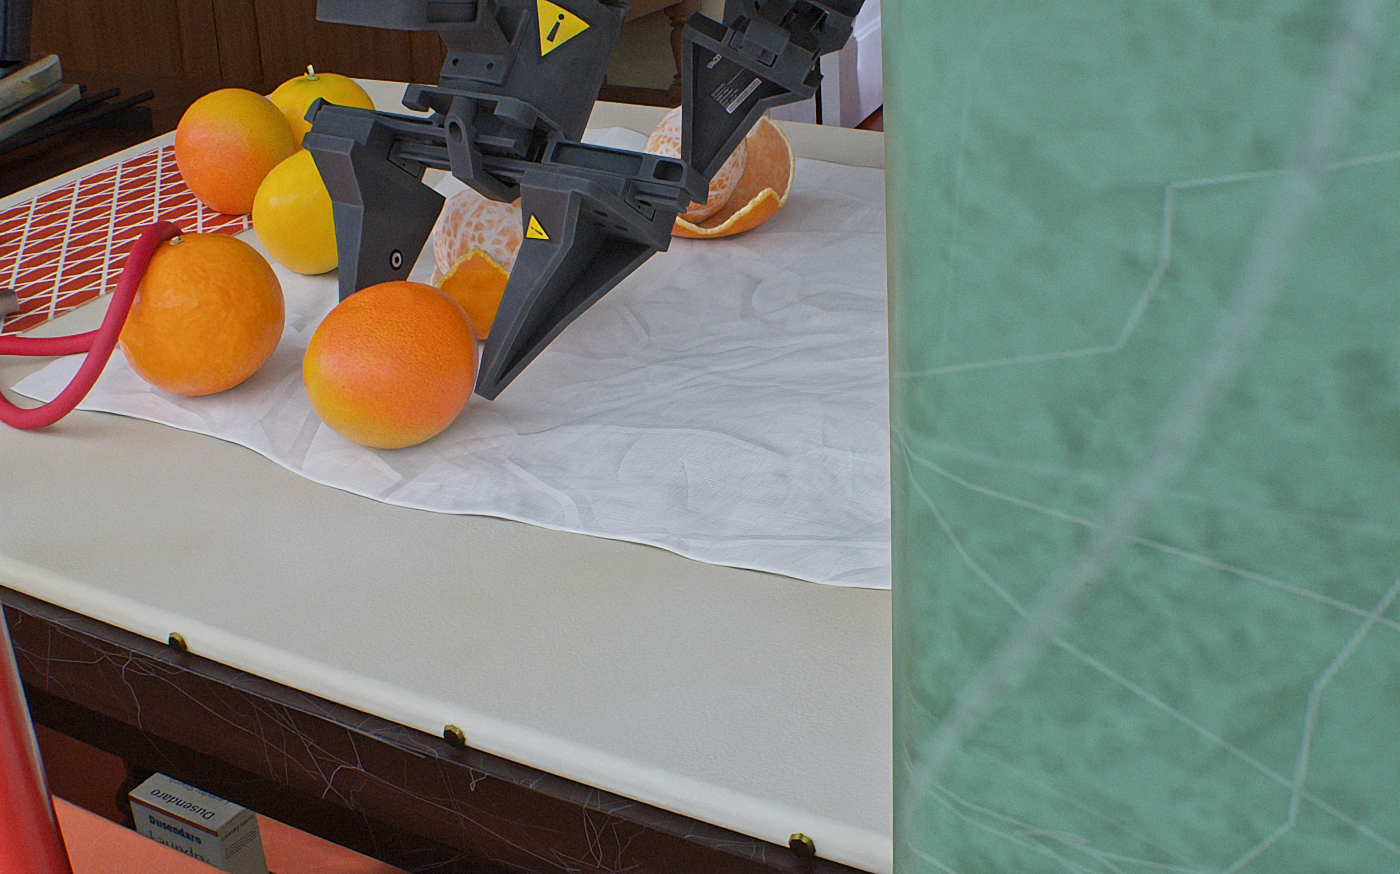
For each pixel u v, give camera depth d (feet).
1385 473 0.316
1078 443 0.345
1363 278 0.305
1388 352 0.307
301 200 2.765
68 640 2.058
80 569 2.081
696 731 1.739
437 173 3.362
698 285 2.750
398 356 2.201
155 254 2.415
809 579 1.973
